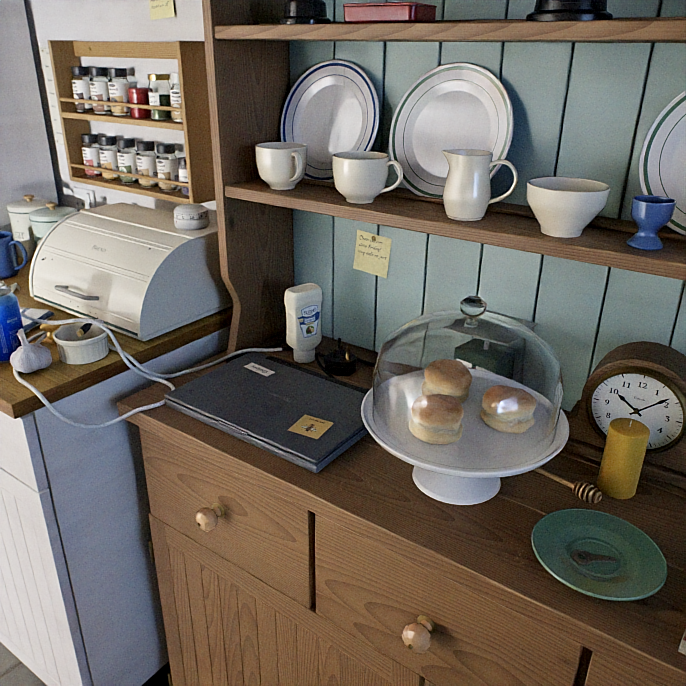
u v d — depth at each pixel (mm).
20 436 1024
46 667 1348
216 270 1282
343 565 901
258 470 920
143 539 1284
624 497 865
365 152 1027
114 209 1411
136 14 1386
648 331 957
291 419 997
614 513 840
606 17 730
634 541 769
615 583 710
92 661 1253
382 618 890
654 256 758
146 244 1218
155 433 1050
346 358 1186
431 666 863
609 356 924
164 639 1416
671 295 922
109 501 1186
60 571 1136
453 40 835
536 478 907
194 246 1219
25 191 1683
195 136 1331
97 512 1169
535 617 711
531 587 723
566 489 885
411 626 815
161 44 1352
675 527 817
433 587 810
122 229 1288
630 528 787
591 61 882
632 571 730
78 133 1585
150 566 1320
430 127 1026
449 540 790
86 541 1165
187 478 1066
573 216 800
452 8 968
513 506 851
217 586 1127
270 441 943
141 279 1170
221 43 1037
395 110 1079
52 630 1246
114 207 1429
